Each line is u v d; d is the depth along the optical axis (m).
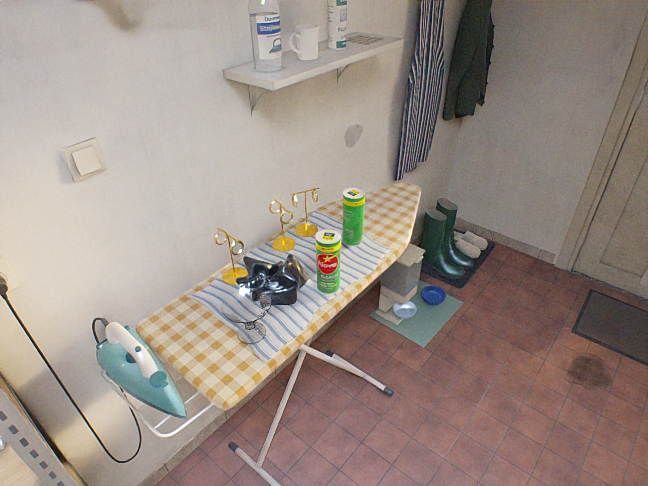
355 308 2.400
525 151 2.449
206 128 1.222
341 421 1.861
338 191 1.875
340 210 1.566
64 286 1.070
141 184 1.131
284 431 1.829
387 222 1.499
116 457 1.442
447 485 1.633
